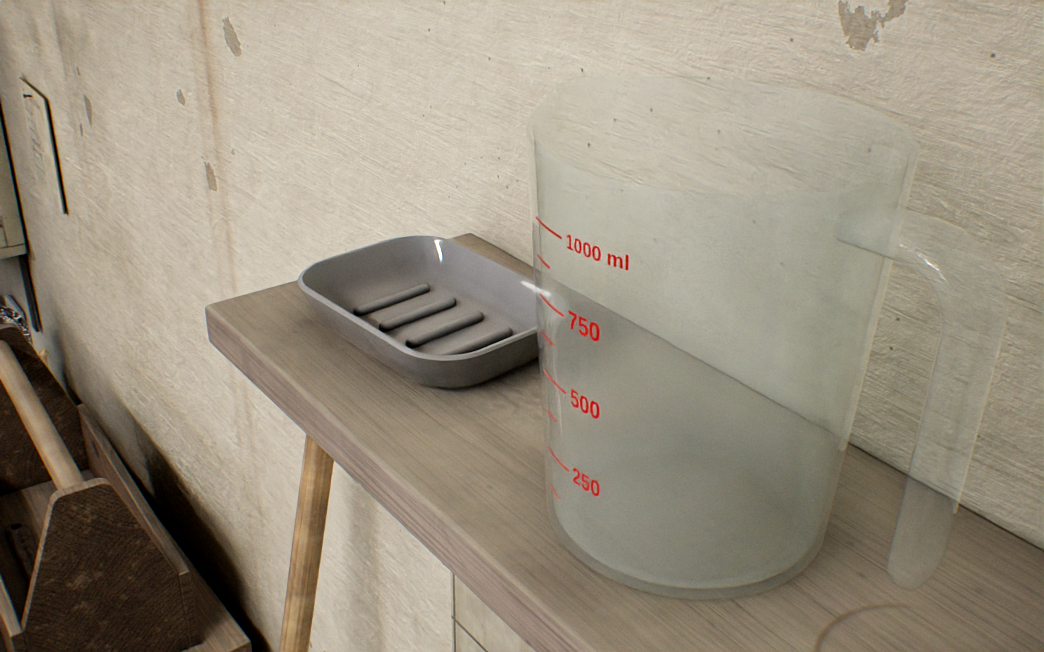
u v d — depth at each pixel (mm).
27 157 1525
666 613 371
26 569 1248
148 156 1110
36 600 1048
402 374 499
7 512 1354
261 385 531
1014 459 410
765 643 359
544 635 375
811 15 431
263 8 811
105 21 1106
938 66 394
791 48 443
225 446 1162
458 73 633
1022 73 370
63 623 1073
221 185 970
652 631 363
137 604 1111
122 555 1081
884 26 407
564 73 558
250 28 838
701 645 358
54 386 1370
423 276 584
